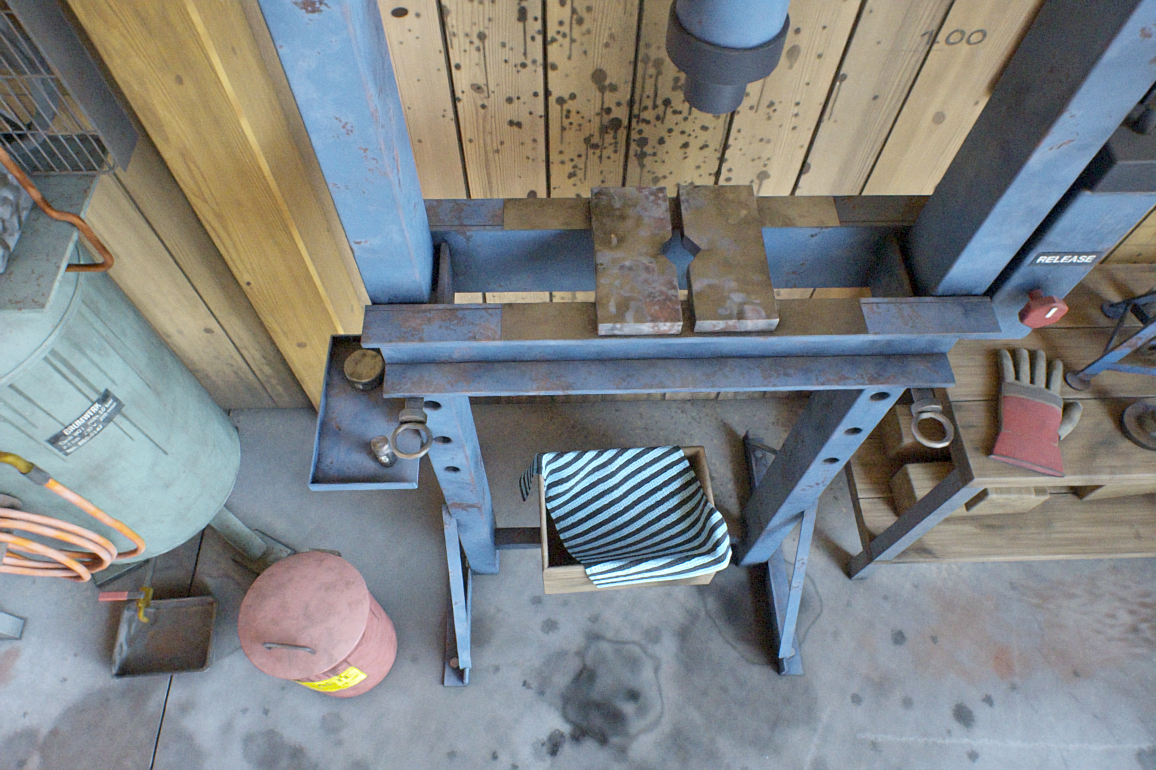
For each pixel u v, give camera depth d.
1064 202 0.733
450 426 1.089
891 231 0.902
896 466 1.762
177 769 1.557
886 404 1.078
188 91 0.954
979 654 1.711
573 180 1.299
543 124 1.191
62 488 1.019
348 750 1.582
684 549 1.520
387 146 0.644
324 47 0.549
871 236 0.909
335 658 1.341
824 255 0.937
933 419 1.711
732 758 1.593
